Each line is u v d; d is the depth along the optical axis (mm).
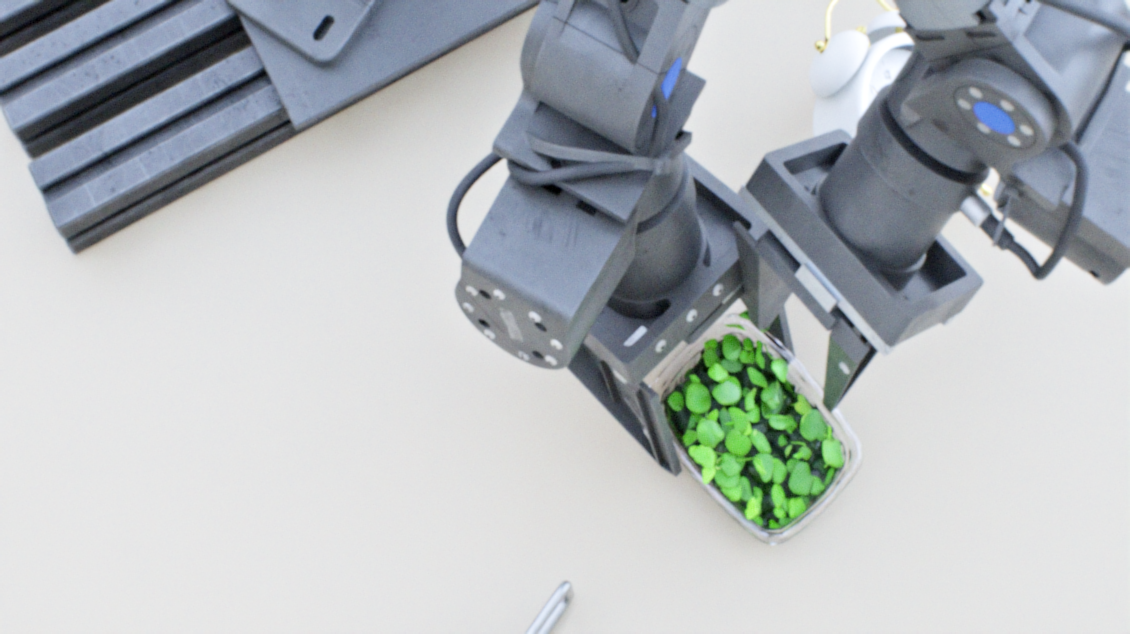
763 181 952
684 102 913
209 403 1106
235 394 1107
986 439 1096
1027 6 805
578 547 1082
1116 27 781
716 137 1145
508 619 1072
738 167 1140
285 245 1130
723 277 1004
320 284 1124
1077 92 811
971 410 1101
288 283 1124
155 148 1104
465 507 1089
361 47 1112
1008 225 1129
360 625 1072
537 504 1089
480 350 1113
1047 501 1086
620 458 1095
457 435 1100
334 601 1076
